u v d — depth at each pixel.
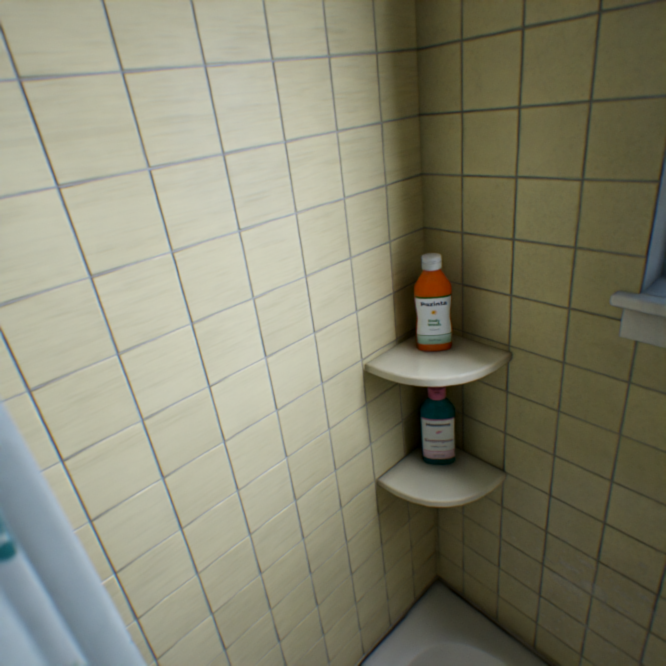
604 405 0.856
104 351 0.629
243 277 0.744
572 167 0.747
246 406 0.812
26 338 0.564
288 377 0.860
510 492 1.115
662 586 0.905
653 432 0.807
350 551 1.134
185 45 0.601
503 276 0.914
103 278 0.605
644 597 0.945
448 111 0.871
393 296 1.007
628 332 0.773
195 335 0.714
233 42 0.641
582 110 0.707
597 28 0.658
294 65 0.711
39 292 0.563
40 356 0.579
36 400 0.588
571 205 0.770
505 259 0.897
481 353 0.971
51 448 0.614
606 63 0.663
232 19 0.633
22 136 0.513
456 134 0.877
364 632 1.275
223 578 0.877
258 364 0.807
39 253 0.551
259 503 0.891
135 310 0.643
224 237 0.705
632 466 0.859
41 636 0.200
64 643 0.210
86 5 0.522
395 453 1.159
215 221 0.689
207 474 0.793
